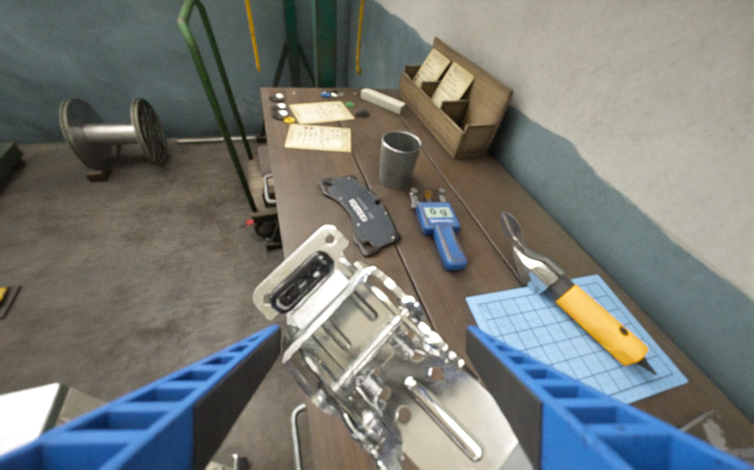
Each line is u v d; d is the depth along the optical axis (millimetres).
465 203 607
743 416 384
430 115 786
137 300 1148
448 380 157
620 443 67
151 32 1499
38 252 1223
